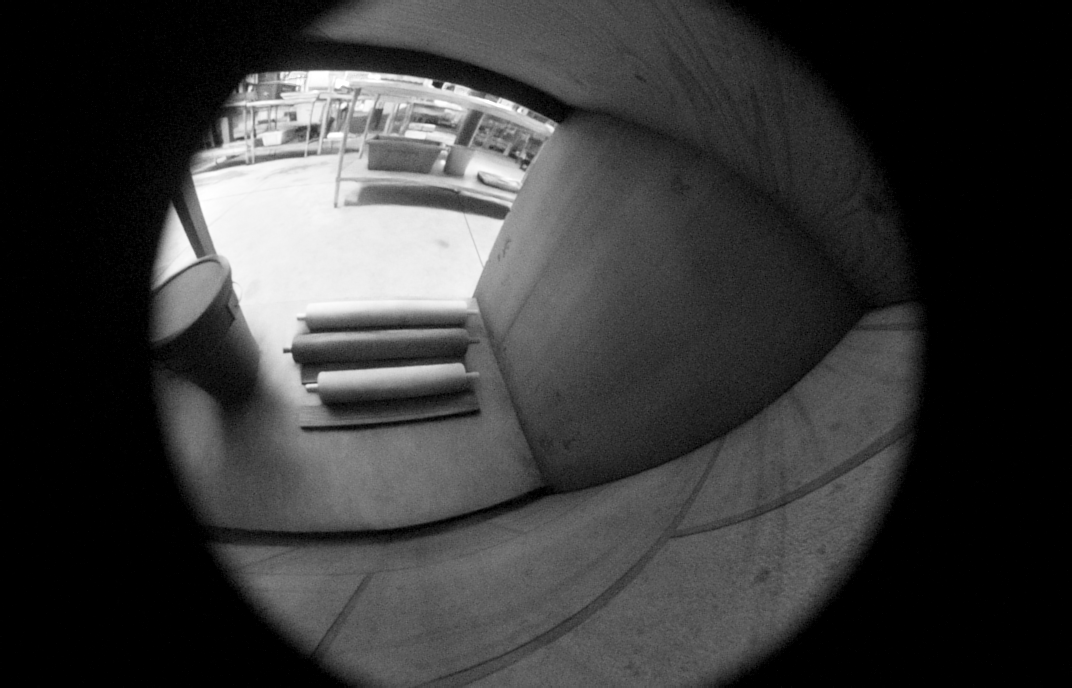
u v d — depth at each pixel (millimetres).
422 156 1088
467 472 417
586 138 322
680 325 244
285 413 248
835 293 74
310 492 202
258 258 442
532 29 65
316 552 117
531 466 491
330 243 768
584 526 176
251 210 448
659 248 256
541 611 56
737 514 59
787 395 125
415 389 425
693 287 225
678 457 245
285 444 215
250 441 150
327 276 677
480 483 414
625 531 124
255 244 441
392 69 126
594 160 318
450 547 212
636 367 298
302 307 388
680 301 242
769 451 84
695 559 50
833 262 70
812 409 68
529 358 506
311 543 153
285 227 617
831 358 78
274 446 193
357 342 394
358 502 257
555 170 403
